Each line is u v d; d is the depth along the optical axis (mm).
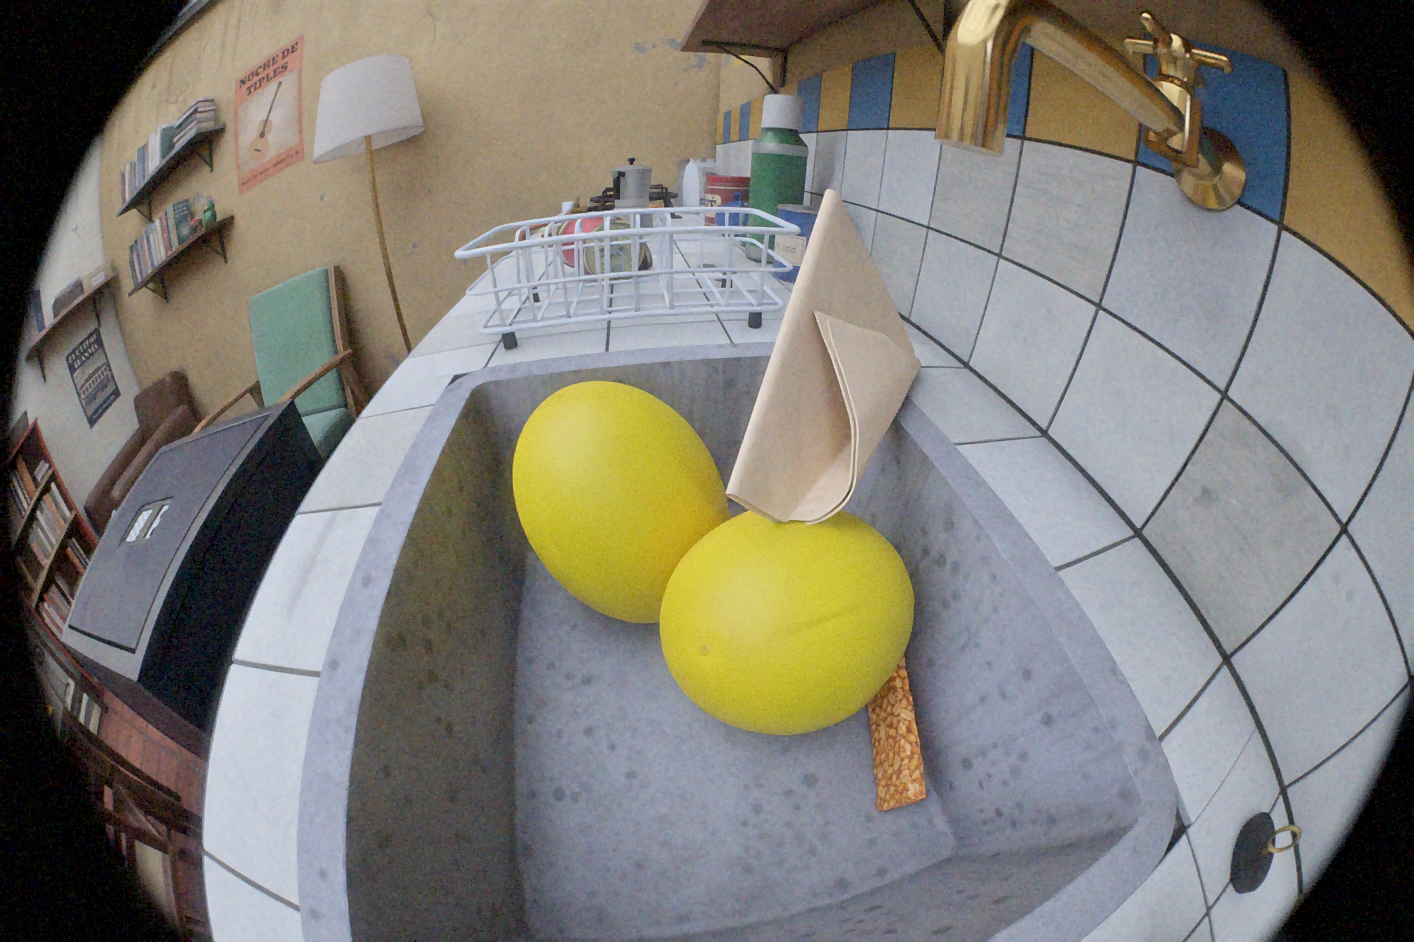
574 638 332
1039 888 85
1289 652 79
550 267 623
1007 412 321
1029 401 309
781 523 221
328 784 90
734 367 364
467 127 1005
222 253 821
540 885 179
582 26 862
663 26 922
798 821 229
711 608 191
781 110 484
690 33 517
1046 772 150
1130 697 129
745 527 223
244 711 97
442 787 154
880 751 254
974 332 363
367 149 786
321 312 1113
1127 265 187
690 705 296
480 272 1380
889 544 256
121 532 156
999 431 297
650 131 1192
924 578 271
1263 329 98
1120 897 59
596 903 176
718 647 184
